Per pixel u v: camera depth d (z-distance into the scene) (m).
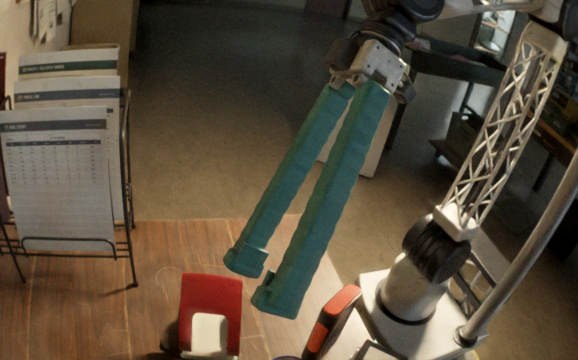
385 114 2.462
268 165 2.599
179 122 2.831
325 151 2.711
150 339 0.597
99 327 0.579
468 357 1.236
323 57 5.025
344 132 0.420
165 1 6.590
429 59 2.770
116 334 0.581
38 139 0.516
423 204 2.595
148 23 5.077
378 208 2.450
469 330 0.964
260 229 0.504
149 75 3.469
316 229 0.398
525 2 0.548
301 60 4.706
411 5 0.442
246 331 0.669
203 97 3.272
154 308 0.657
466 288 1.100
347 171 0.411
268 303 0.388
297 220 0.973
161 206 2.033
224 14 6.230
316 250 0.399
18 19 1.278
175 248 0.801
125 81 2.932
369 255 2.067
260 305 0.386
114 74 0.621
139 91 3.143
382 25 0.451
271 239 0.896
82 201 0.592
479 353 1.573
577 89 6.612
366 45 0.442
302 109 3.464
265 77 3.955
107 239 0.612
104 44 2.384
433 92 4.870
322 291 0.793
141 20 5.184
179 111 2.976
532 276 2.132
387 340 0.969
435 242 0.935
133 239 0.789
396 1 0.443
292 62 4.563
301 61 4.670
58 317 0.559
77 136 0.544
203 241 0.840
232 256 0.492
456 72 2.926
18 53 1.387
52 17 1.776
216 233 0.871
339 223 2.248
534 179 3.396
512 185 3.158
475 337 0.985
